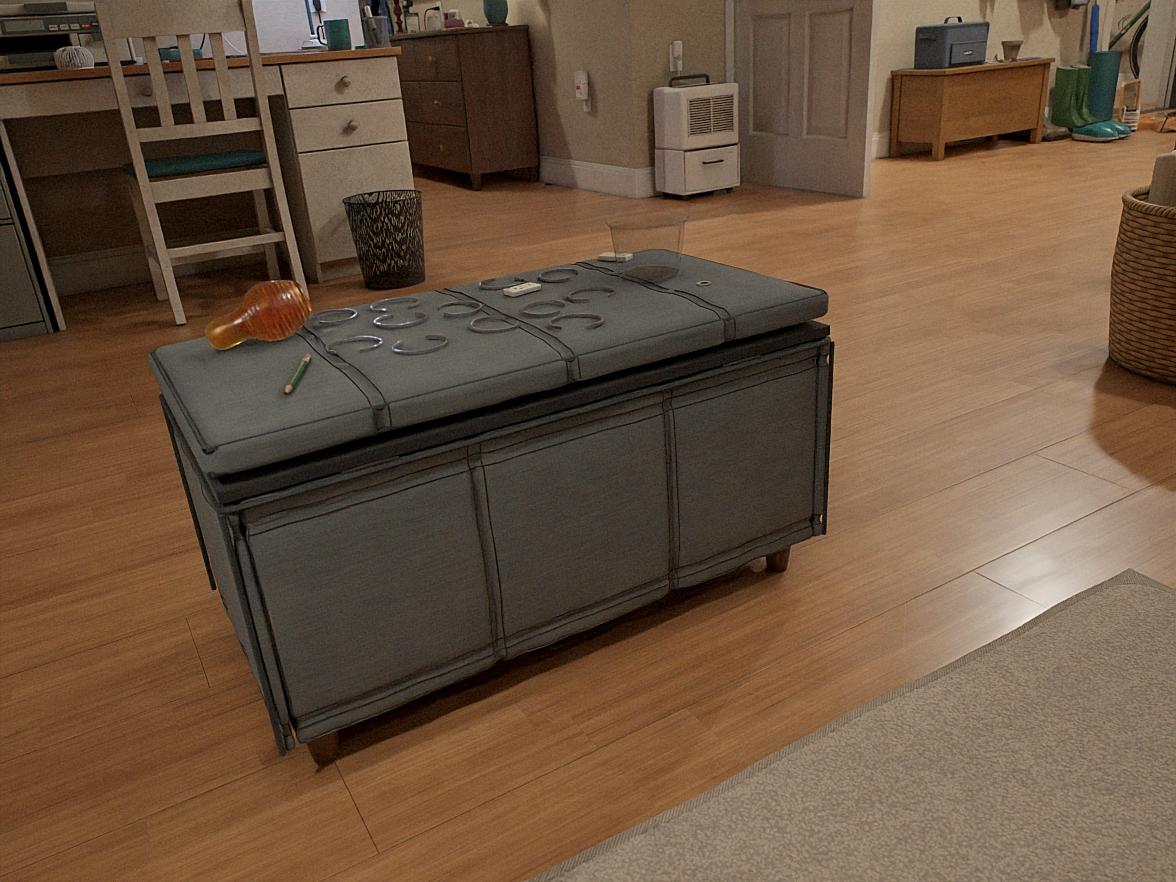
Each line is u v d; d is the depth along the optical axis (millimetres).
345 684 995
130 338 2763
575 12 4534
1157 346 1885
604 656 1194
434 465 970
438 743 1065
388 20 6550
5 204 2709
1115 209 3521
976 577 1303
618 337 1054
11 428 2119
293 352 1066
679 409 1118
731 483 1199
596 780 996
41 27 2720
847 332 2359
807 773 971
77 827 983
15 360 2629
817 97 4153
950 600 1256
